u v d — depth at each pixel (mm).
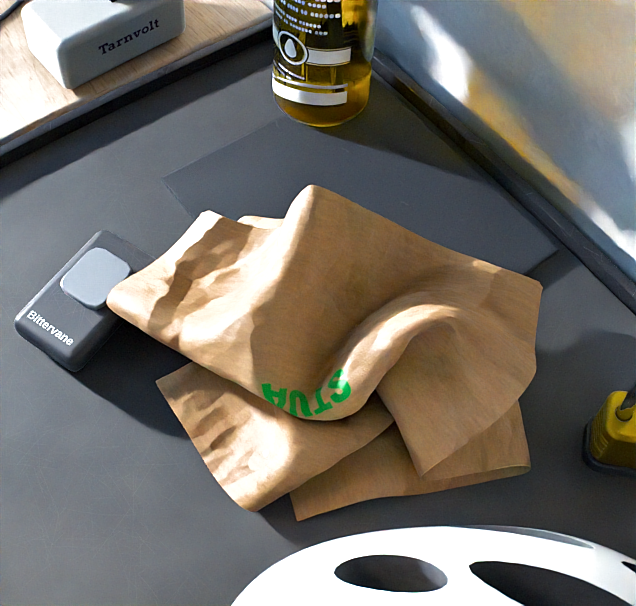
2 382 486
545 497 461
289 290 449
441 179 572
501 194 567
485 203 563
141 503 452
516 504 459
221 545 442
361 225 479
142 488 457
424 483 462
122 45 694
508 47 547
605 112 505
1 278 524
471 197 565
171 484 459
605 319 524
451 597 300
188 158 579
